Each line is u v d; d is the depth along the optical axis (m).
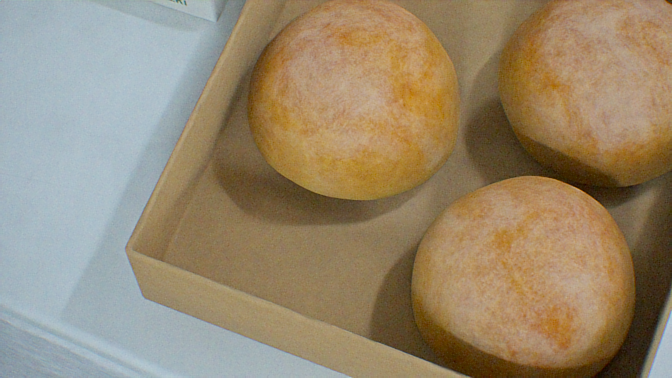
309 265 0.703
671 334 0.690
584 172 0.693
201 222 0.713
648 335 0.686
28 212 0.721
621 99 0.675
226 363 0.691
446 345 0.659
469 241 0.653
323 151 0.680
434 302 0.657
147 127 0.736
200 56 0.750
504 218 0.654
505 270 0.644
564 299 0.641
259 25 0.726
